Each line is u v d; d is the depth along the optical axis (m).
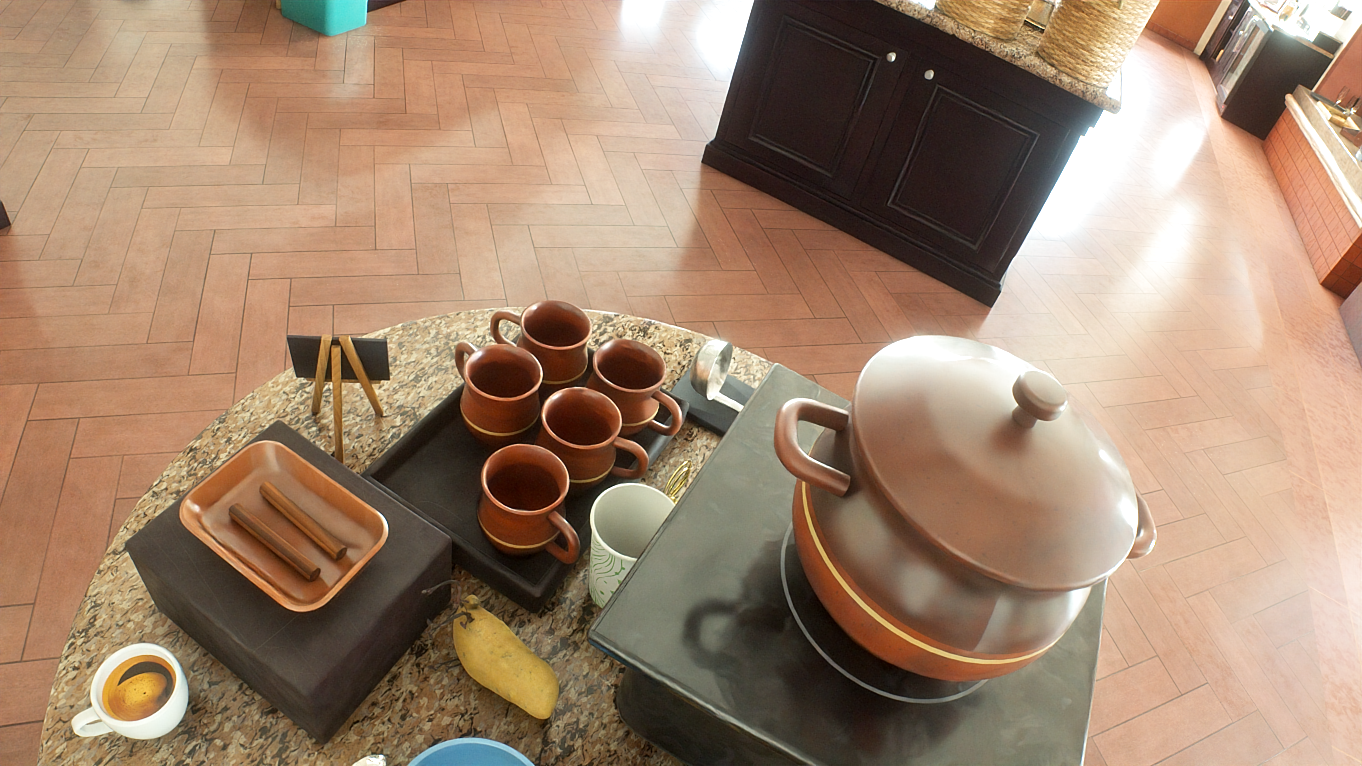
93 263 2.029
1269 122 6.350
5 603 1.346
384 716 0.604
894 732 0.508
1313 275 4.377
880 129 2.840
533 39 3.731
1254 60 6.167
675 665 0.508
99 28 2.948
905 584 0.454
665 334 1.022
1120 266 3.598
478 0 3.949
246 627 0.527
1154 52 7.686
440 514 0.745
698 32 4.304
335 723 0.571
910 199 2.935
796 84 2.887
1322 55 5.865
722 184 3.142
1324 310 4.033
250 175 2.480
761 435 0.676
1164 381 2.975
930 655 0.464
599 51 3.799
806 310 2.682
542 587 0.689
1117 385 2.860
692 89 3.725
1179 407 2.873
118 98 2.620
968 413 0.468
